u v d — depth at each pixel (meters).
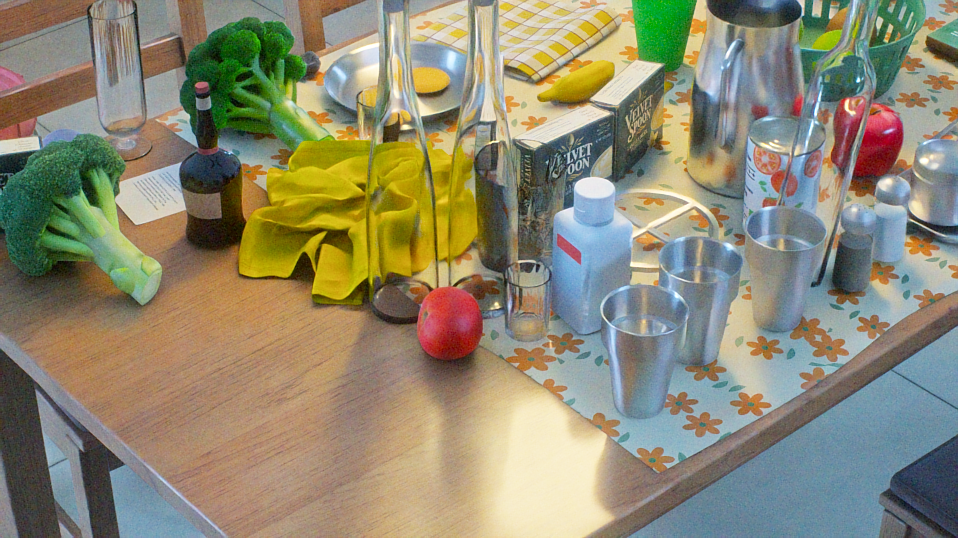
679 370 1.732
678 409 1.686
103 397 1.695
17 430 2.037
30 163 1.802
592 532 1.556
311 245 1.845
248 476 1.609
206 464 1.621
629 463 1.627
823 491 2.739
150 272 1.787
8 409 2.015
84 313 1.799
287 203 1.895
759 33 1.869
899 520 2.082
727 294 1.685
